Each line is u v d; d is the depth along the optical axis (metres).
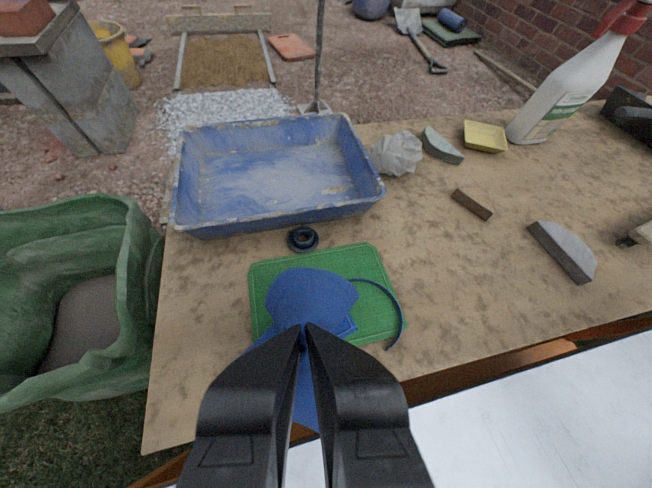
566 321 0.314
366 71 1.781
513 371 0.353
